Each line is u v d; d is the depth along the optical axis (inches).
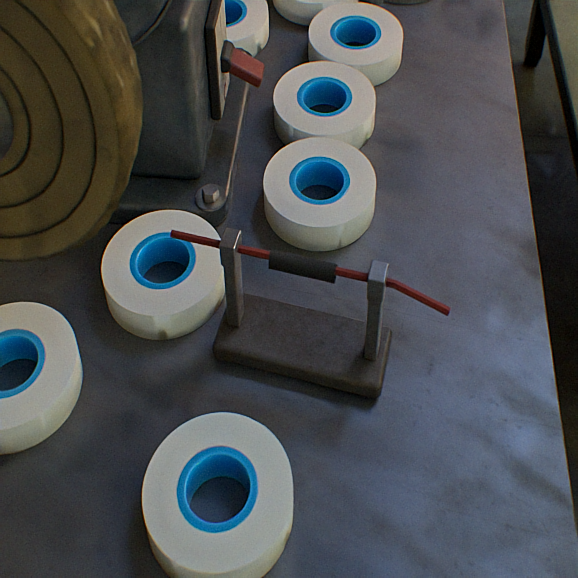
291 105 24.97
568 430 61.86
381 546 17.15
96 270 21.97
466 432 18.82
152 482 17.22
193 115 21.65
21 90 13.51
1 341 19.63
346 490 17.95
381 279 17.80
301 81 25.71
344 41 28.24
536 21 86.71
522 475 18.13
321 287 21.54
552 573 16.77
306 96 25.71
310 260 18.35
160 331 20.32
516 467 18.25
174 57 20.53
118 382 19.75
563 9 79.50
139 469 18.30
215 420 18.14
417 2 29.82
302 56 27.88
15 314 20.04
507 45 28.18
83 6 12.68
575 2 80.24
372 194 22.53
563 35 76.81
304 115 24.67
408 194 23.68
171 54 20.49
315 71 26.02
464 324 20.74
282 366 19.50
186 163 22.57
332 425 18.96
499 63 27.54
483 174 24.17
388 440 18.70
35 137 14.09
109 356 20.22
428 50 28.04
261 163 24.55
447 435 18.77
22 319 19.94
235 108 25.12
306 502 17.78
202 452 17.65
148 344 20.44
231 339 19.88
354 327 20.07
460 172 24.23
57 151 14.29
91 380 19.79
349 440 18.71
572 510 17.61
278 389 19.58
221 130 24.48
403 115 25.89
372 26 27.58
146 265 21.79
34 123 13.91
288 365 19.48
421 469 18.24
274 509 16.82
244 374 19.86
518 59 90.94
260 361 19.61
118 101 13.40
